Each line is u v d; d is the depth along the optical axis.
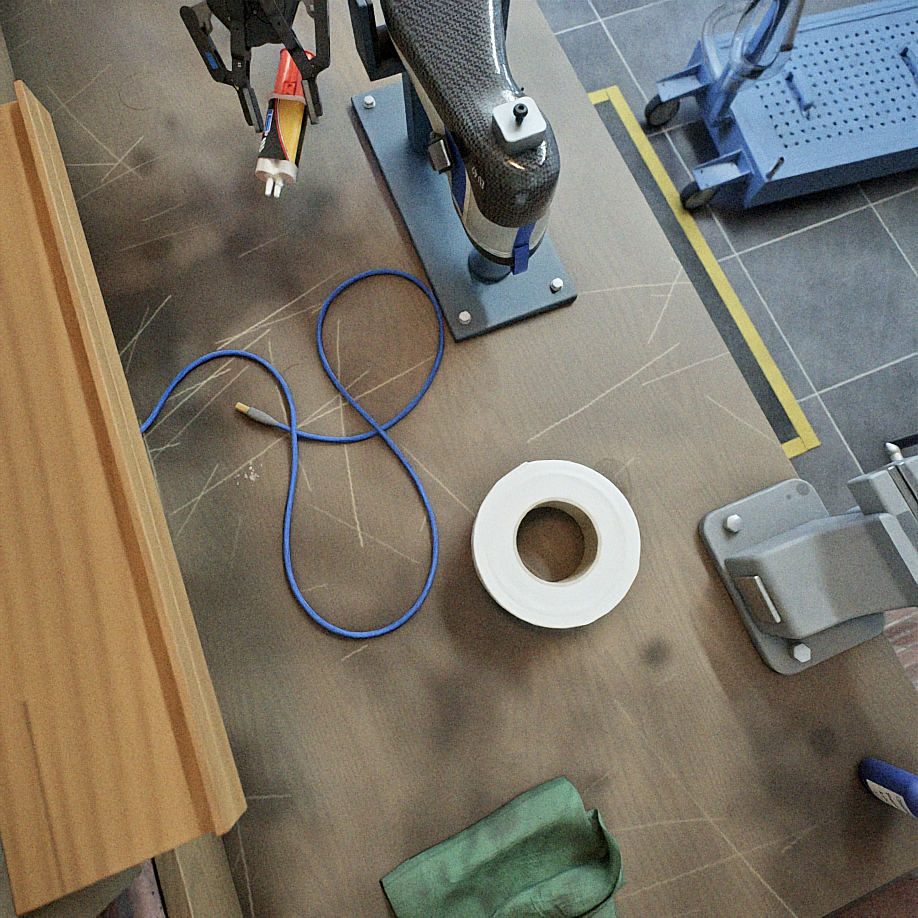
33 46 0.666
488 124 0.411
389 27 0.444
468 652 0.512
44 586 0.299
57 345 0.332
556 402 0.572
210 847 0.451
